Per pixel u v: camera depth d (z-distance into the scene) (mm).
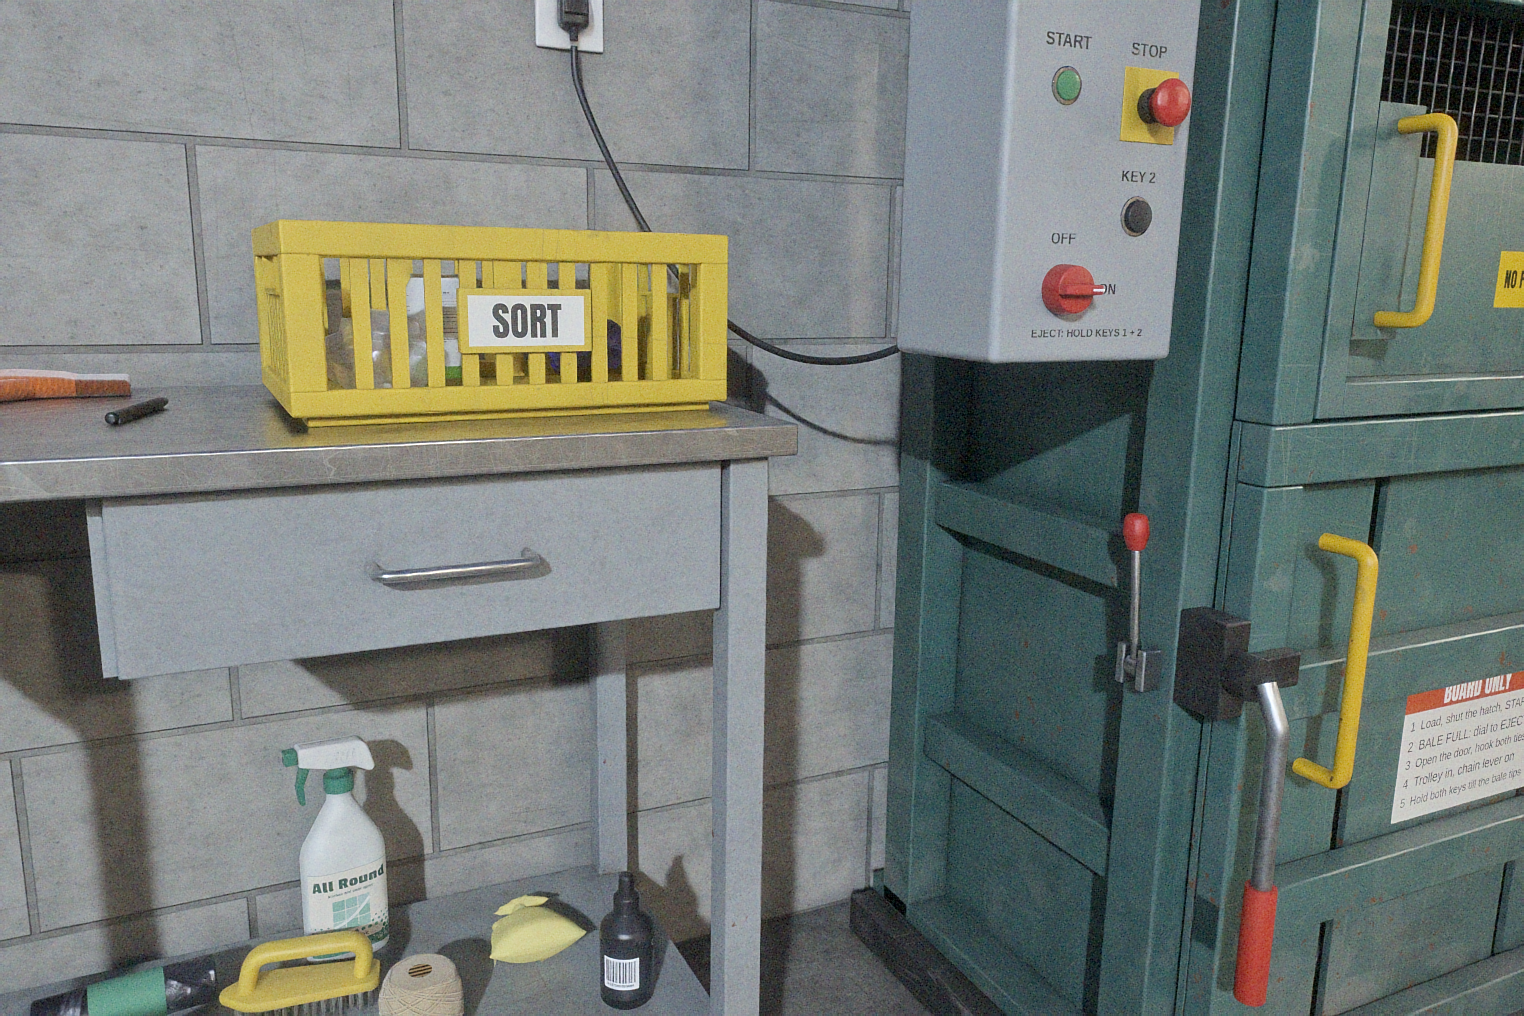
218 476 834
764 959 1671
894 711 1656
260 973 1251
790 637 1688
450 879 1525
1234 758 1143
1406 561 1258
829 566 1694
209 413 1033
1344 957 1346
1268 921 1089
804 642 1700
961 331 1020
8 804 1278
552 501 979
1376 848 1298
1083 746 1390
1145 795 1204
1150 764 1194
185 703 1339
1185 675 1141
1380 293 1101
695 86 1467
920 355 1528
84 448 829
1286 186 1041
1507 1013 1457
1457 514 1281
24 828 1290
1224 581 1138
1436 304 1204
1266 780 1070
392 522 924
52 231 1195
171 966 1239
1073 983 1440
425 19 1313
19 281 1191
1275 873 1239
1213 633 1104
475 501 950
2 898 1294
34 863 1301
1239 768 1144
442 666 1465
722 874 1127
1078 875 1416
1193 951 1213
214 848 1384
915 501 1565
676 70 1452
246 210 1270
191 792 1360
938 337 1053
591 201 1436
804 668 1709
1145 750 1199
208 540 866
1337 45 1015
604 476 996
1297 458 1094
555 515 983
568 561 996
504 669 1502
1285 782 1238
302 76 1269
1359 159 1054
